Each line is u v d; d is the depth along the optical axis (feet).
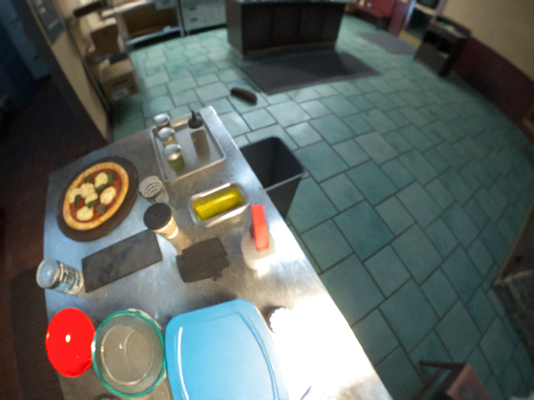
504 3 6.448
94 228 2.066
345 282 4.767
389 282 4.752
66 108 8.320
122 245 1.963
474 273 4.781
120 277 1.805
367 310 4.430
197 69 9.575
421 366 3.693
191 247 1.942
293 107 7.980
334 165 6.536
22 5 2.204
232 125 7.328
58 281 1.462
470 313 4.221
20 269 4.366
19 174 6.167
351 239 5.319
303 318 1.733
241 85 8.736
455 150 7.408
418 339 4.022
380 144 7.166
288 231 2.143
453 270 4.857
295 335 1.661
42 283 1.390
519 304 3.651
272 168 5.069
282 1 7.725
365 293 4.630
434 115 8.614
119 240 2.021
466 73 11.592
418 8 12.143
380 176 6.403
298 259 2.002
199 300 1.783
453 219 5.690
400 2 12.980
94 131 5.845
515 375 3.107
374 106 8.419
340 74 9.707
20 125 7.934
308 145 6.947
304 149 6.828
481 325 4.016
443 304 4.403
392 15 14.382
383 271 4.895
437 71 11.154
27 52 8.312
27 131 7.590
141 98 8.322
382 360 3.855
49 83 10.228
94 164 2.517
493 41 8.572
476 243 5.266
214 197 2.181
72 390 1.235
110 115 7.574
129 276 1.845
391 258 5.064
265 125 7.363
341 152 6.841
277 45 10.047
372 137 7.330
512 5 6.075
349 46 12.191
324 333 1.668
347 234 5.387
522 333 3.569
